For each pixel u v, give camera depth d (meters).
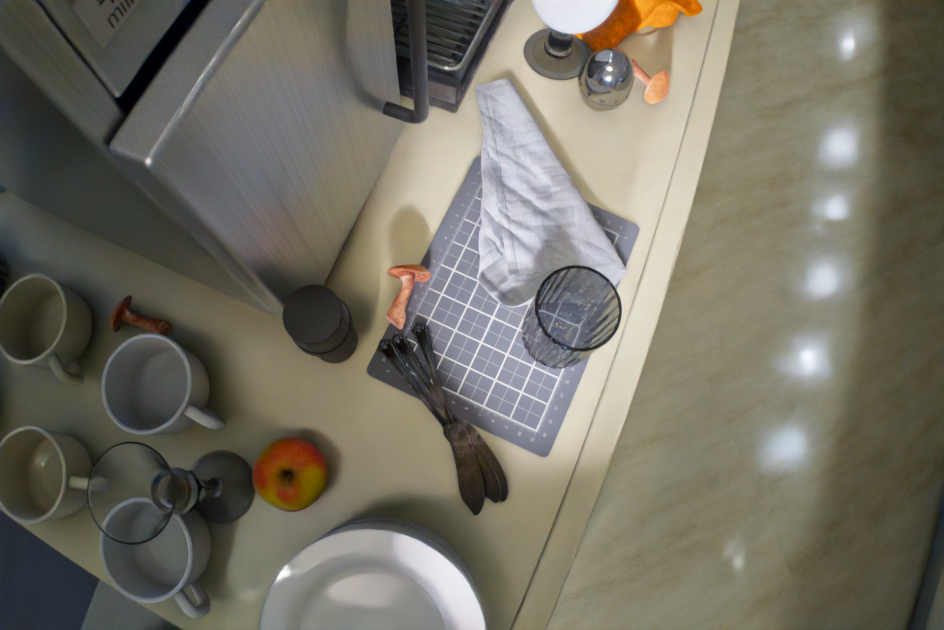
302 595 0.366
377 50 0.405
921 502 1.322
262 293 0.409
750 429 1.381
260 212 0.336
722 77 0.599
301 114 0.335
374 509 0.476
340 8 0.322
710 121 0.582
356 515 0.475
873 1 1.807
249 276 0.365
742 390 1.408
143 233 0.386
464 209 0.546
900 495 1.329
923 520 1.308
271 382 0.504
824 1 1.787
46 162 0.299
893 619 1.237
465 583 0.367
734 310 1.464
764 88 1.661
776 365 1.426
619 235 0.541
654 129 0.577
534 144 0.557
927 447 1.363
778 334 1.448
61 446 0.428
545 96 0.585
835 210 1.551
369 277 0.530
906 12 1.805
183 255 0.400
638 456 1.363
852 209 1.554
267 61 0.274
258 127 0.294
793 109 1.643
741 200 1.551
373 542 0.373
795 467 1.354
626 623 1.257
